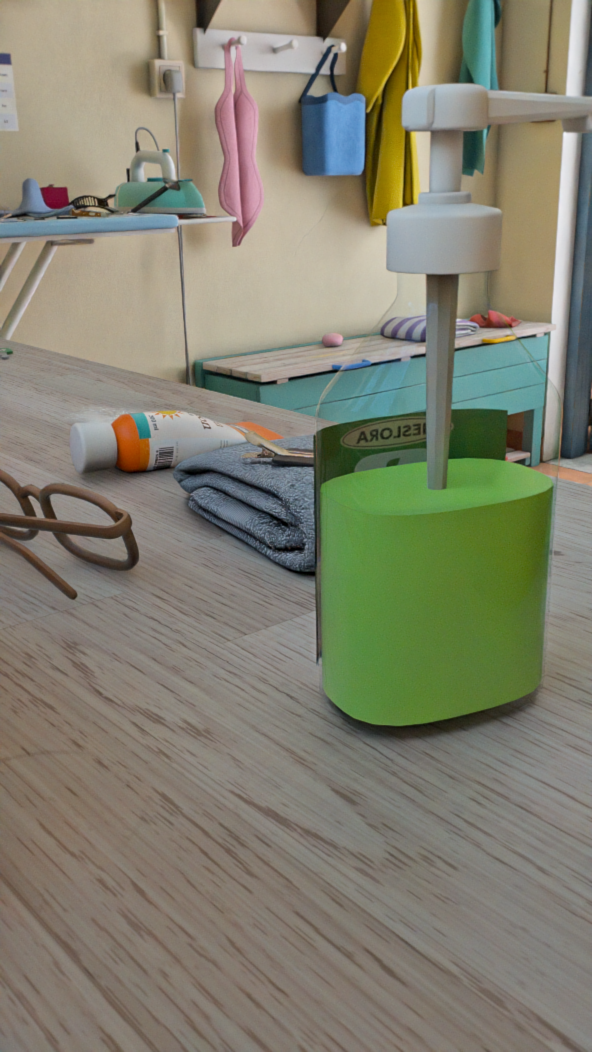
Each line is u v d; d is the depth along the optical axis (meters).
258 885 0.256
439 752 0.312
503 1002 0.219
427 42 3.126
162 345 2.789
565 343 3.480
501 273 3.520
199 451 0.611
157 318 2.760
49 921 0.245
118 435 0.594
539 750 0.312
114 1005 0.221
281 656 0.375
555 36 3.174
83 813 0.286
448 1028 0.213
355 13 2.934
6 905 0.251
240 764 0.308
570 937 0.237
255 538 0.476
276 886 0.255
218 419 0.730
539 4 3.192
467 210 0.284
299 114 2.894
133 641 0.389
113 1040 0.212
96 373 0.903
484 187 3.429
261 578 0.446
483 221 0.284
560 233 3.327
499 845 0.269
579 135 3.271
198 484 0.530
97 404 0.784
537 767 0.303
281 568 0.457
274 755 0.312
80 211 2.195
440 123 0.279
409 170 3.009
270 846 0.270
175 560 0.469
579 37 3.162
